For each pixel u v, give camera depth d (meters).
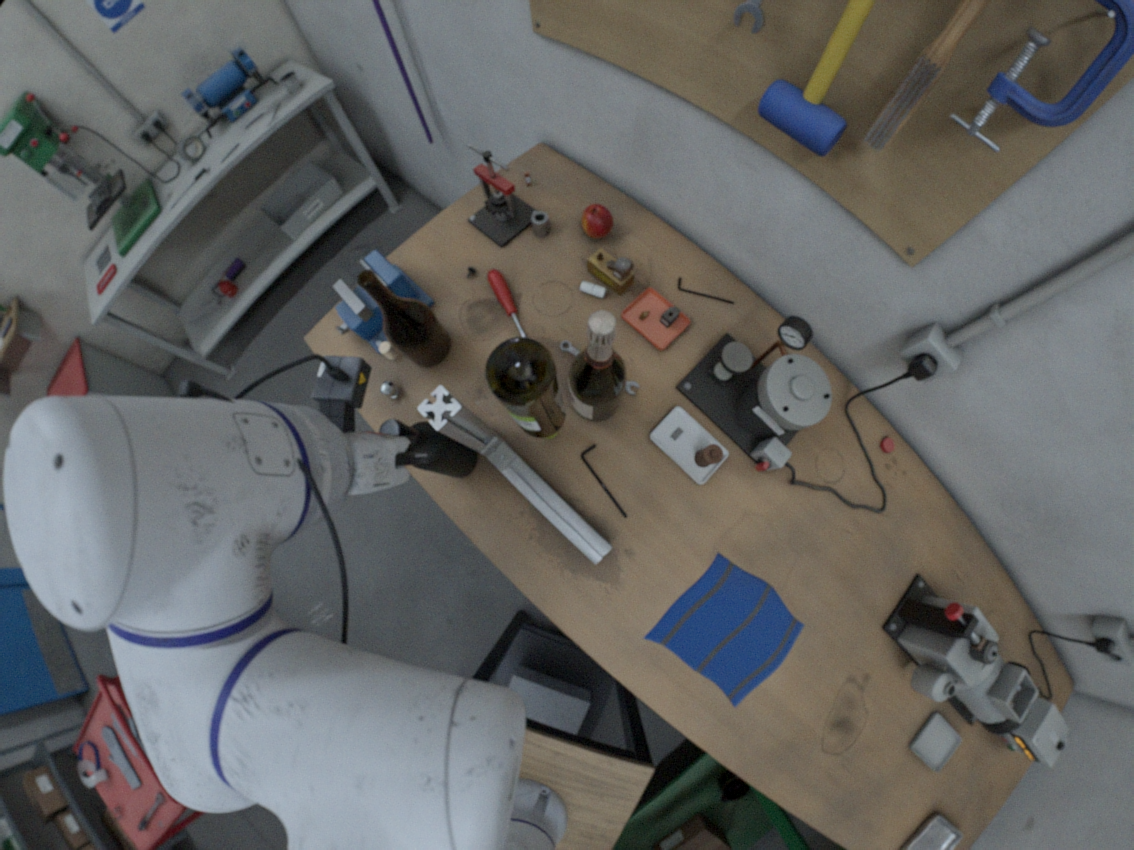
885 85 0.276
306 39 1.101
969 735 0.554
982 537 0.655
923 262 0.418
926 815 0.518
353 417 0.318
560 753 0.673
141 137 0.837
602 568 0.653
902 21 0.207
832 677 0.604
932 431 0.616
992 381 0.438
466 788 0.116
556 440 0.694
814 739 0.580
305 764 0.111
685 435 0.691
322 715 0.127
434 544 1.533
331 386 0.299
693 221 0.730
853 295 0.567
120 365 1.340
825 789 0.555
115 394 1.210
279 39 1.017
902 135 0.307
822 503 0.667
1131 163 0.126
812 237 0.546
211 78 0.850
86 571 0.075
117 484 0.088
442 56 0.764
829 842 0.878
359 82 1.185
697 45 0.392
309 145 1.569
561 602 0.643
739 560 0.652
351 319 0.665
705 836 1.008
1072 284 0.244
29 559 0.072
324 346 0.736
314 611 1.474
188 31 0.702
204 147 0.999
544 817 0.579
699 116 0.510
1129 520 0.302
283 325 1.736
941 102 0.244
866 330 0.597
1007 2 0.121
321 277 1.783
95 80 0.546
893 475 0.674
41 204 0.645
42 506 0.071
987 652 0.430
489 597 1.493
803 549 0.653
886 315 0.538
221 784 0.125
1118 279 0.199
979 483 0.581
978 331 0.394
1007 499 0.535
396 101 1.142
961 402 0.516
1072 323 0.278
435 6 0.603
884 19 0.217
